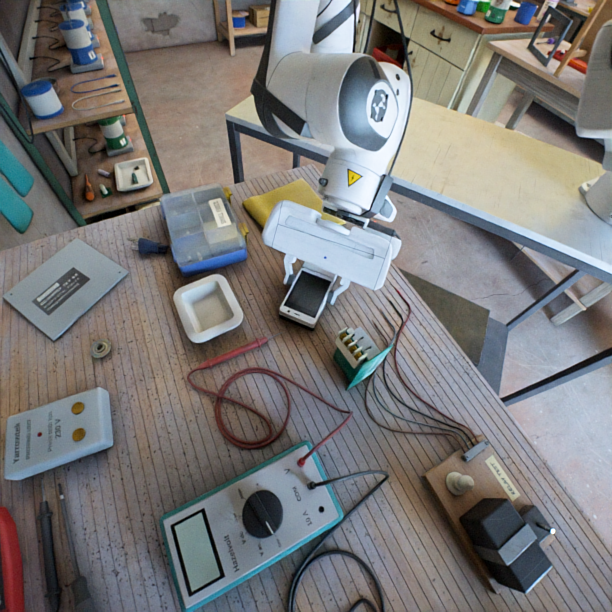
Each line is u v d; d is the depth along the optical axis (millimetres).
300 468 319
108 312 452
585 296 1376
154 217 565
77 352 415
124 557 299
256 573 274
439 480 347
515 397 985
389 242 429
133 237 536
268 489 307
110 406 380
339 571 305
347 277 447
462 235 1884
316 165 2183
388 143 394
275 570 303
